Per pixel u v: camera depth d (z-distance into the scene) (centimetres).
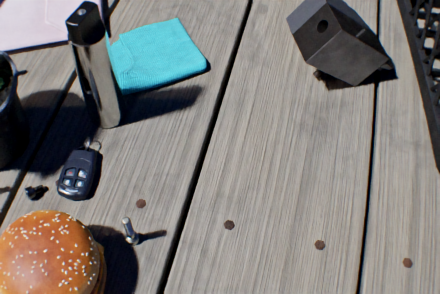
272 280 44.3
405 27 61.3
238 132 53.6
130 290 43.4
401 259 45.4
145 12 64.4
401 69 59.7
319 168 51.2
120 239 46.2
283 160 51.7
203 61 58.0
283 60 59.9
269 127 54.1
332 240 46.6
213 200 48.9
